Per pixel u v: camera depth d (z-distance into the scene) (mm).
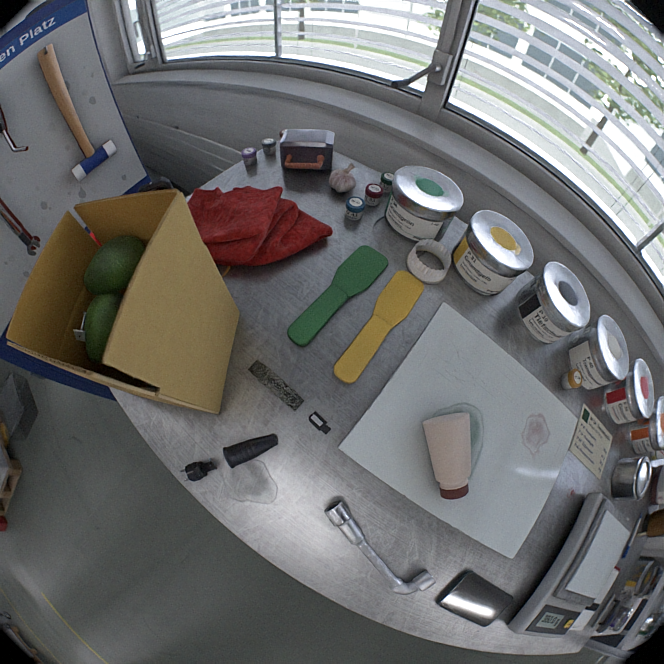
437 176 435
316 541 286
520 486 305
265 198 445
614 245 448
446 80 469
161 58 886
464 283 450
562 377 382
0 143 115
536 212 461
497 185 485
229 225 417
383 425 340
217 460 320
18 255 276
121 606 635
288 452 332
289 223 439
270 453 330
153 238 164
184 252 213
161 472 1040
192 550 899
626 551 203
